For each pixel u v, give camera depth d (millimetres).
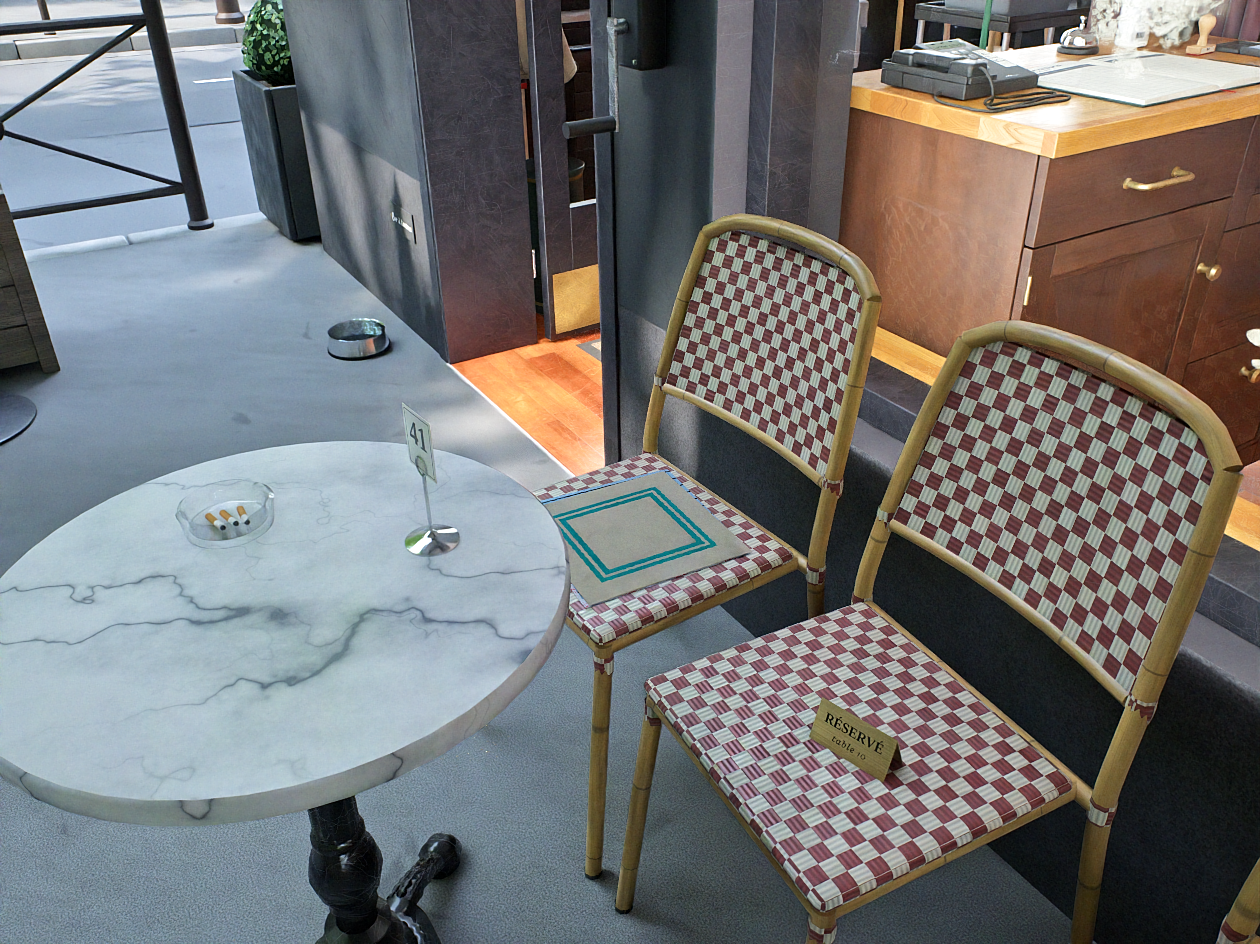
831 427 1567
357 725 911
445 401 3094
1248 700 1218
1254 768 1236
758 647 1429
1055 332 1262
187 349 3448
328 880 1277
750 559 1607
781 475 1909
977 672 1603
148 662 986
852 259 1518
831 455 1551
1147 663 1142
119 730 910
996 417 1346
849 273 1522
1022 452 1318
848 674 1379
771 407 1689
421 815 1768
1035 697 1512
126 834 1743
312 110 3861
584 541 1647
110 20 4069
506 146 3095
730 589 1582
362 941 1346
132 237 4472
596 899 1621
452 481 1260
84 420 3025
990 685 1586
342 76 3450
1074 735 1467
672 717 1324
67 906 1625
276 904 1622
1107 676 1199
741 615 2175
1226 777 1272
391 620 1034
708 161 1834
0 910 1621
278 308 3746
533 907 1611
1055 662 1460
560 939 1563
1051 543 1283
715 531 1666
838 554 1826
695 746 1280
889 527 1484
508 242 3233
